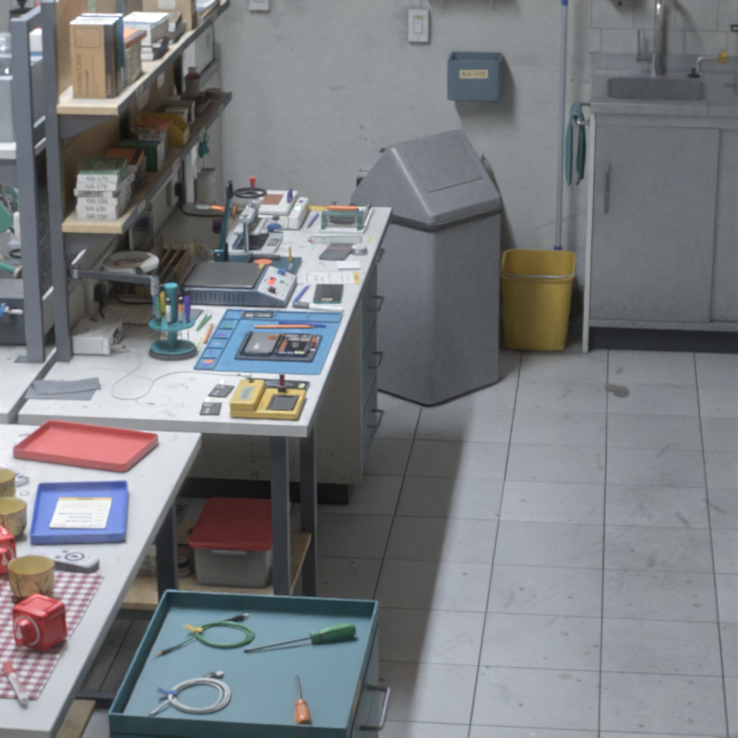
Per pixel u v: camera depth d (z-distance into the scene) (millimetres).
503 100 7750
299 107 7842
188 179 7981
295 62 7788
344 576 5724
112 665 5231
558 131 7637
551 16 7629
